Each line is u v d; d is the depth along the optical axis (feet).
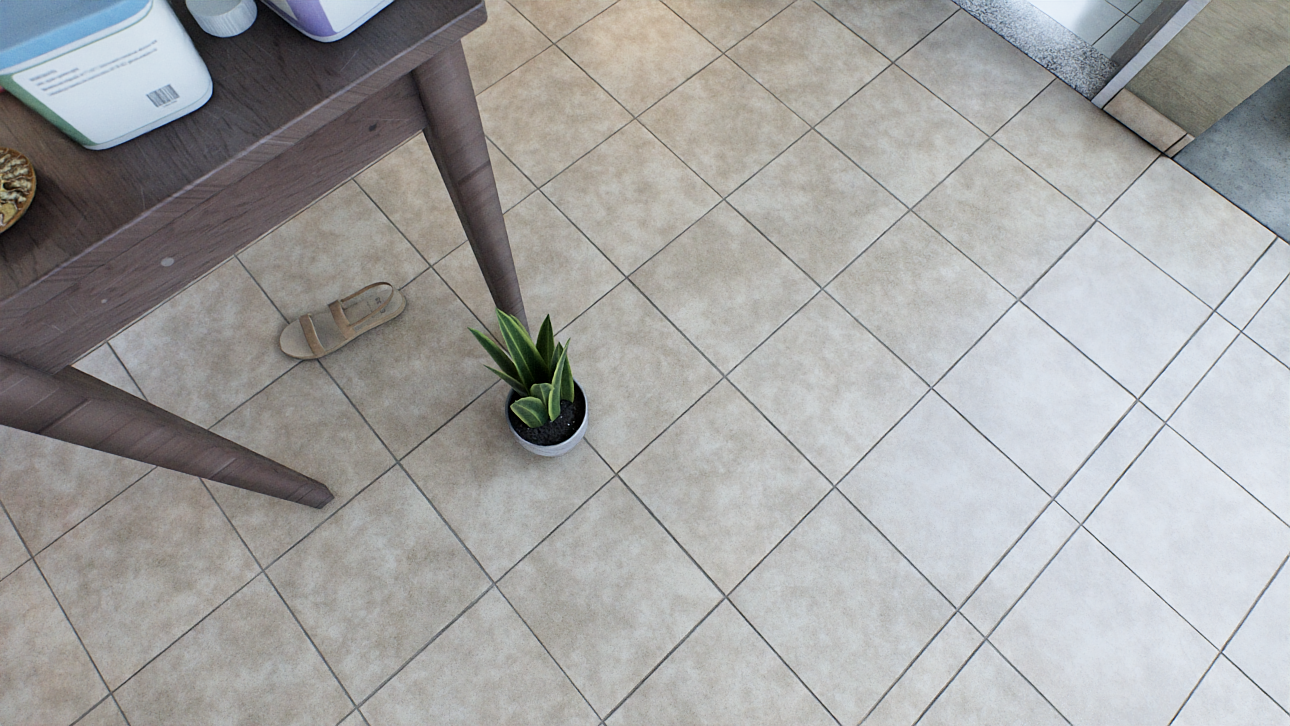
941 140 4.845
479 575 3.744
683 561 3.792
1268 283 4.483
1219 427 4.127
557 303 4.338
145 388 4.088
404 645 3.612
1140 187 4.735
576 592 3.724
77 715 3.469
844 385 4.177
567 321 4.295
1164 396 4.189
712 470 3.975
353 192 4.603
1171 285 4.465
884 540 3.851
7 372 1.716
